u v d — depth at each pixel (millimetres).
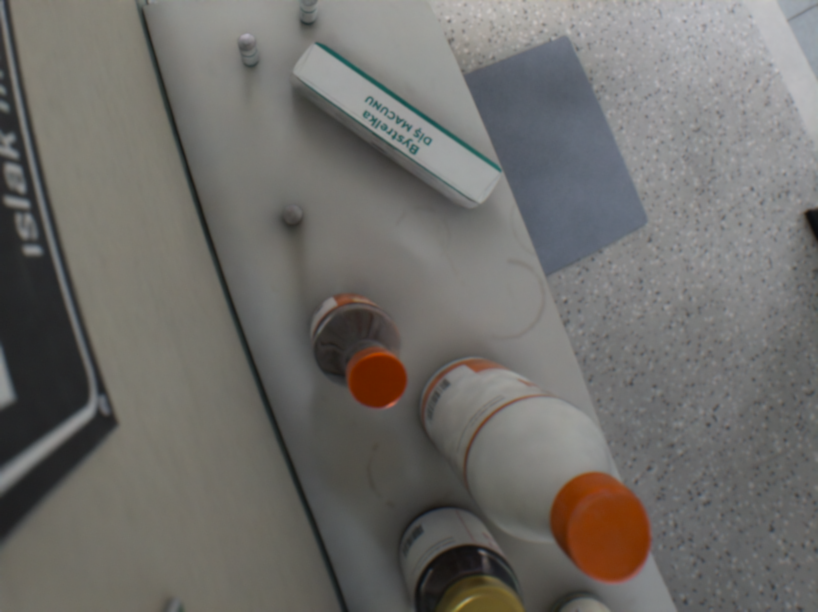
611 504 213
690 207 1557
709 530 1233
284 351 458
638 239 1532
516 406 303
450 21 1777
